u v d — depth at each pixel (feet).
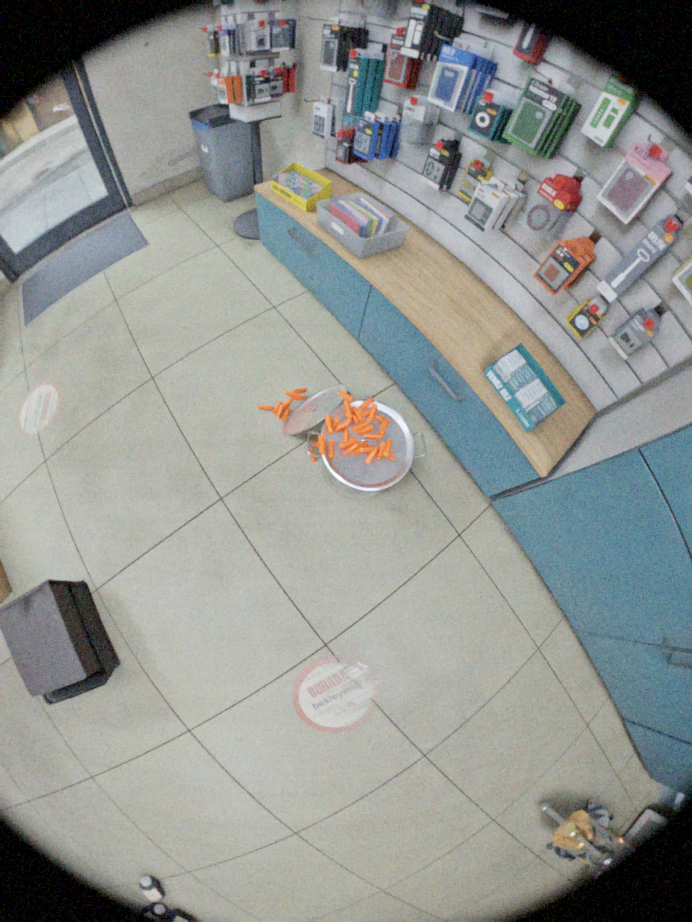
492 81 1.224
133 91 2.485
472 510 3.616
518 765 2.732
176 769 2.450
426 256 2.960
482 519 3.594
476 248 2.714
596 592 2.425
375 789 2.607
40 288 4.018
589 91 0.797
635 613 2.008
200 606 3.056
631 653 2.205
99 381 3.621
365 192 3.267
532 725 2.909
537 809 2.484
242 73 1.919
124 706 2.603
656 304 1.536
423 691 3.001
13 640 2.079
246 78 1.979
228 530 3.305
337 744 2.760
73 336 3.781
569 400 2.636
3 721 2.132
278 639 3.048
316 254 3.243
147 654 2.832
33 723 2.258
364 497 3.350
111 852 1.767
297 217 2.992
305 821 2.400
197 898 1.687
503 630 3.251
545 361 2.730
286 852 2.203
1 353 3.600
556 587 3.016
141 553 3.130
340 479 2.858
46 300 3.942
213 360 3.832
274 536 3.337
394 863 2.211
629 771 2.595
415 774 2.684
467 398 2.755
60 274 4.129
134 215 4.672
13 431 3.293
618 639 2.341
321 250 3.114
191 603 3.054
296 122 3.104
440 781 2.661
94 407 3.518
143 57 1.963
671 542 1.461
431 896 1.954
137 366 3.725
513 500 2.983
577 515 2.262
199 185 5.047
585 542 2.307
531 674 3.110
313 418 3.228
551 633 3.273
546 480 2.493
